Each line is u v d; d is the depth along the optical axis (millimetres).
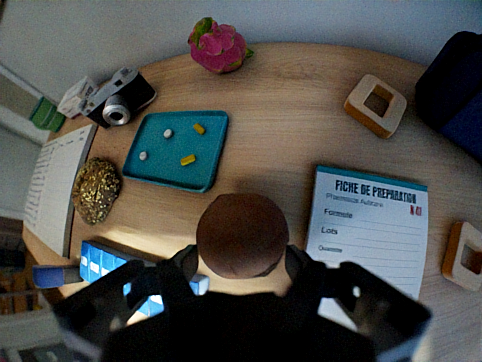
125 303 59
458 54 58
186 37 259
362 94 166
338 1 149
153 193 208
